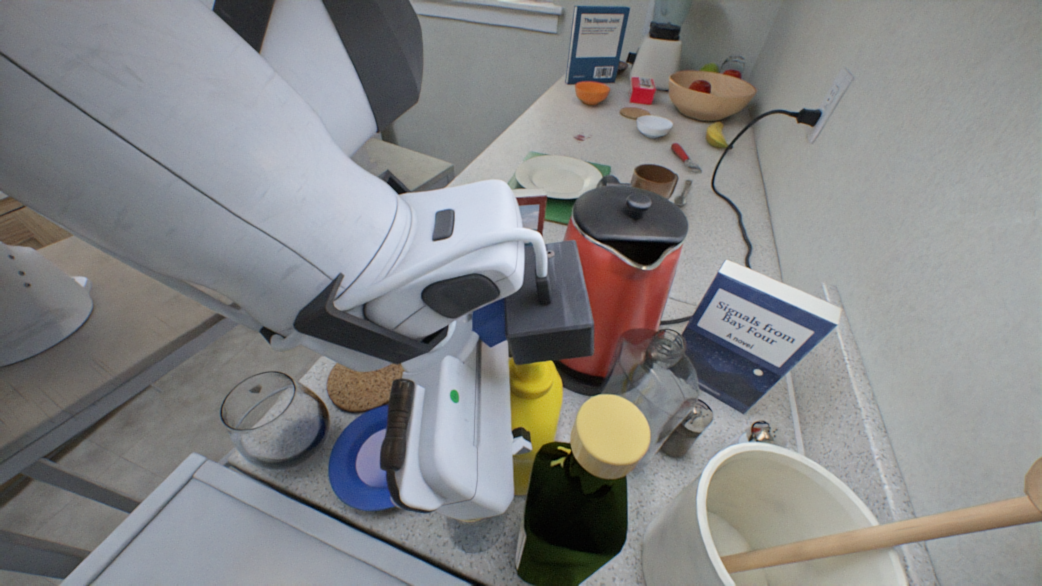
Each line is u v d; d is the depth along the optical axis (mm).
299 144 128
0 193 945
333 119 192
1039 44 322
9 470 408
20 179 97
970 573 257
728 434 449
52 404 430
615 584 341
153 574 331
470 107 1953
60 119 91
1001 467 257
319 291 144
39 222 1025
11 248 465
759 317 382
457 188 187
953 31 430
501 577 341
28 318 462
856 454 358
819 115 693
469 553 352
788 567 317
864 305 439
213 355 1551
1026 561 230
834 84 683
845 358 414
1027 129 310
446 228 165
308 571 338
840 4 782
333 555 347
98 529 1111
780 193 796
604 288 373
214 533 354
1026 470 243
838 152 606
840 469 372
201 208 112
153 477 1217
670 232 353
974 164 350
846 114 617
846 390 397
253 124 116
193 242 117
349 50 178
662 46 1291
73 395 439
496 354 261
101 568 329
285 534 357
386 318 160
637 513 384
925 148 418
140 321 519
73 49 88
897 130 476
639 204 344
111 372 463
